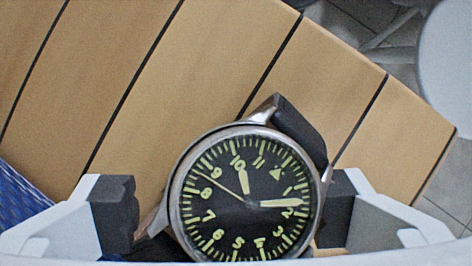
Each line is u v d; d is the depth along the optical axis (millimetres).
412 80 1029
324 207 91
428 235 71
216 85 138
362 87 138
